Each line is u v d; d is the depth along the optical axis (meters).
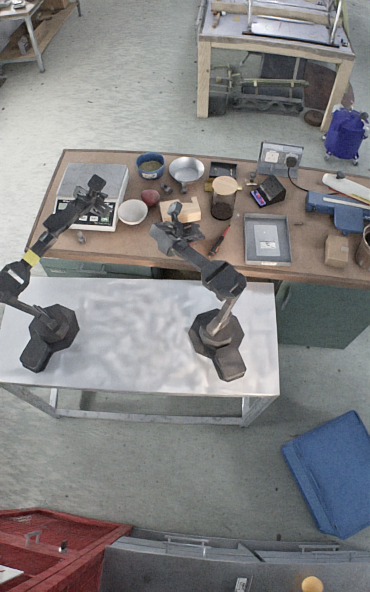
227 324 1.517
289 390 2.373
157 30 4.234
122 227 1.749
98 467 2.193
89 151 1.968
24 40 3.606
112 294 1.672
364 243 1.534
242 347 1.562
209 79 3.078
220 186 1.606
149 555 1.227
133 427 2.295
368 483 1.823
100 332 1.599
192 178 1.864
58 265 1.849
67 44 4.160
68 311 1.631
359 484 1.824
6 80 3.871
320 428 1.962
